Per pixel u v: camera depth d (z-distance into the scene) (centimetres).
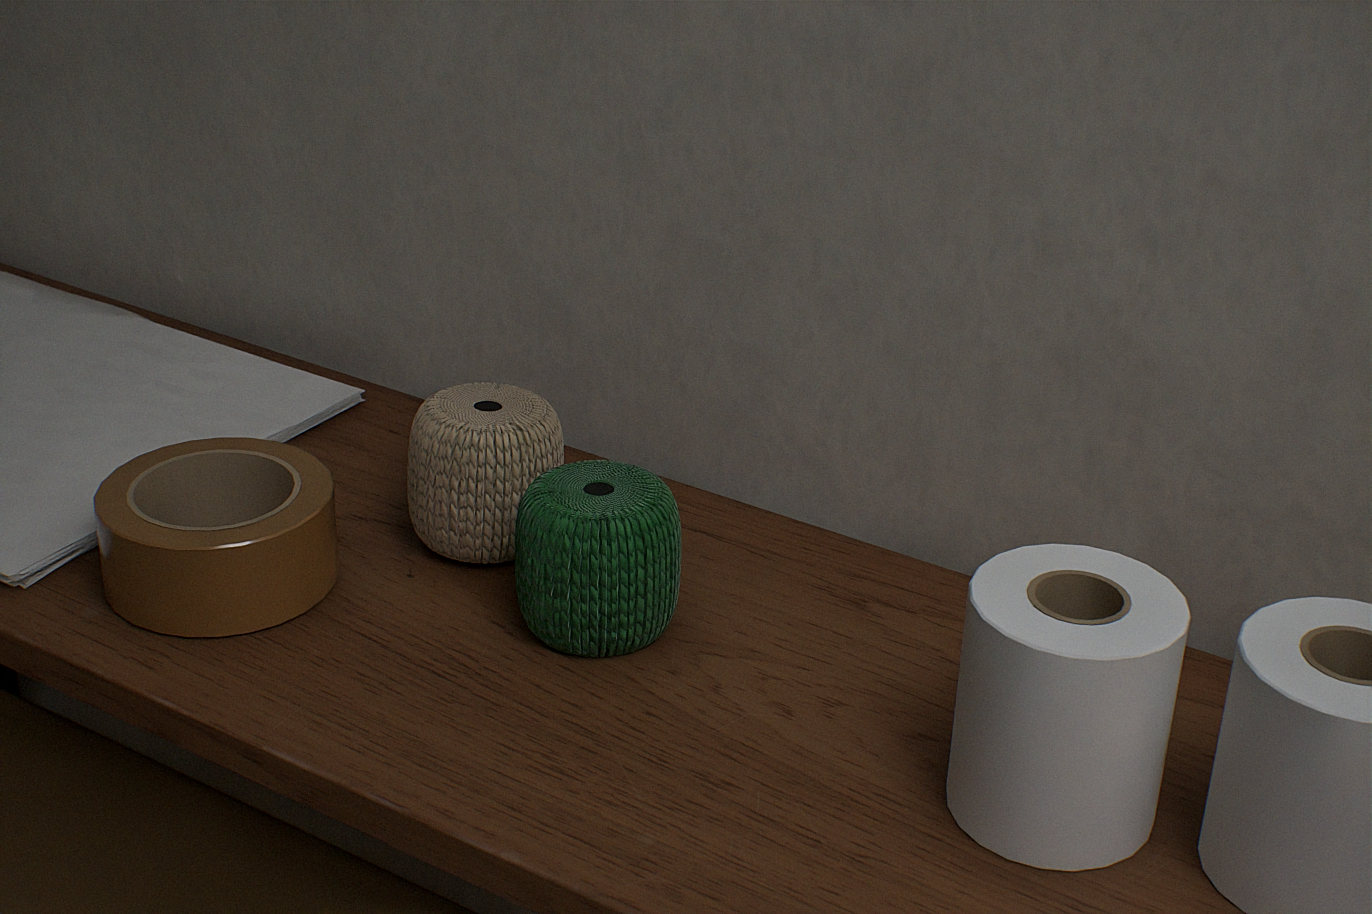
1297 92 77.2
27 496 96.0
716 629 88.6
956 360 90.7
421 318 108.7
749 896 72.1
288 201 110.9
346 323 112.2
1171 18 78.9
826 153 90.2
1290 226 79.5
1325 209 78.5
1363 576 83.7
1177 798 78.3
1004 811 73.6
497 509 90.5
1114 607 73.9
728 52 91.0
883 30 86.2
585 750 80.0
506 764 79.0
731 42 90.7
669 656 86.5
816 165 90.8
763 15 89.2
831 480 97.4
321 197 109.3
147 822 111.7
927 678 85.5
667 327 99.4
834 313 93.4
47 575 91.2
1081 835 73.1
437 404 91.8
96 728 143.5
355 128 105.9
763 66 90.2
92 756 117.6
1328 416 81.8
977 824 74.9
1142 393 86.1
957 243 88.3
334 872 108.7
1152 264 83.5
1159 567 89.1
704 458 101.4
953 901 72.2
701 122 93.3
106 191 119.3
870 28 86.5
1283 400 82.6
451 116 101.8
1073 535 90.9
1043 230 85.7
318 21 104.3
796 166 91.4
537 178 100.2
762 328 96.1
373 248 108.7
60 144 119.9
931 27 84.8
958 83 85.2
